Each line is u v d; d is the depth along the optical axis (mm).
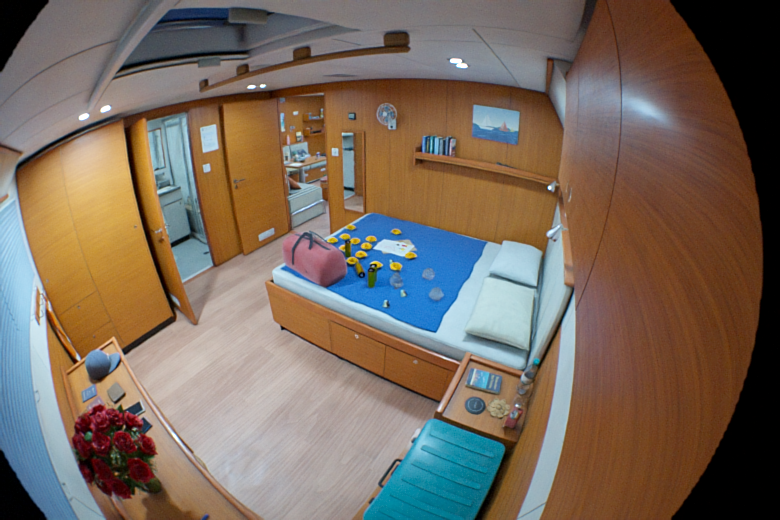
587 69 310
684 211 68
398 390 2030
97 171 1586
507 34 604
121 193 1845
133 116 2083
